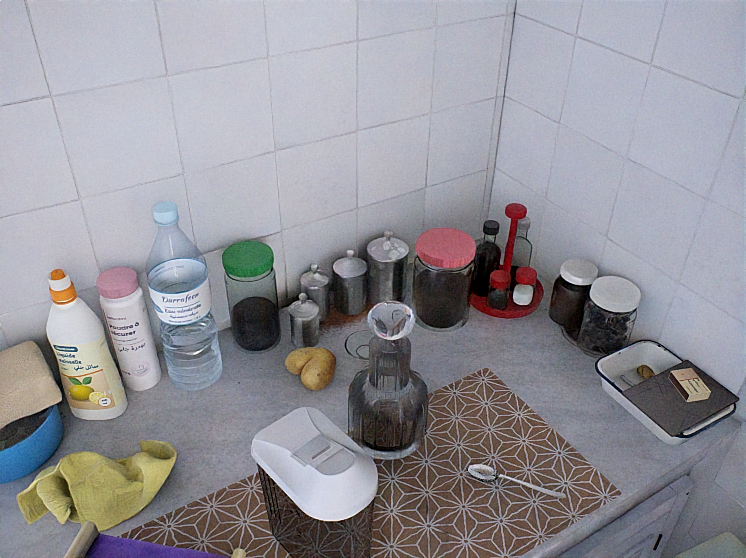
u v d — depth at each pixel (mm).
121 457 1008
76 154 943
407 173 1285
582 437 1051
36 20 834
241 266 1078
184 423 1061
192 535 907
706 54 937
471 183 1392
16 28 827
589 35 1096
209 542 899
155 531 911
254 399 1104
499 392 1123
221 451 1019
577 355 1198
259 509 940
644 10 998
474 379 1146
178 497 954
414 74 1175
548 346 1215
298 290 1293
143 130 975
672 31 970
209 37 956
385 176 1260
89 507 918
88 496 918
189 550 840
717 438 1053
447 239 1190
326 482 737
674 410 1034
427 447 1030
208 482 975
